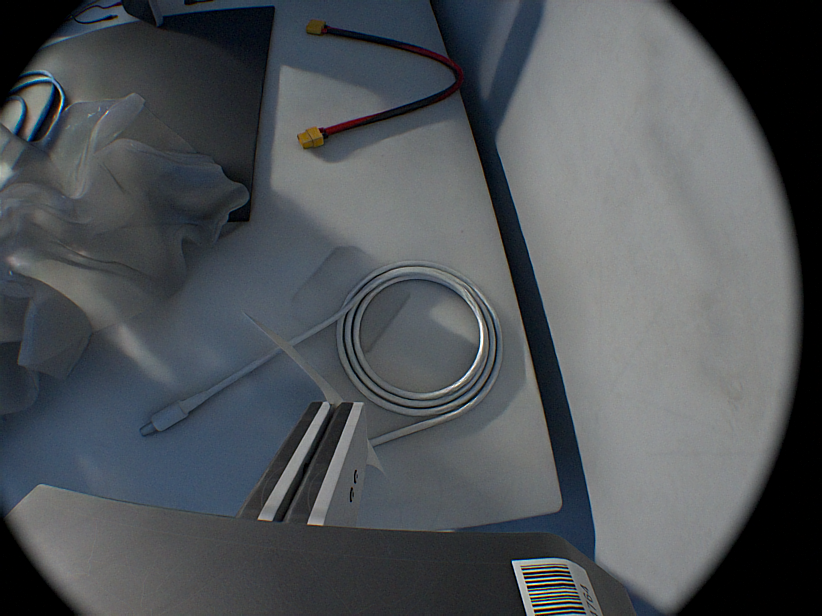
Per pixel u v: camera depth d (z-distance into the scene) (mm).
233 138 278
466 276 246
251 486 191
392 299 237
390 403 212
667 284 143
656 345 151
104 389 206
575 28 180
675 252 138
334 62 325
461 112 306
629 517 168
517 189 272
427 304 237
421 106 302
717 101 107
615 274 175
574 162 200
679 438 139
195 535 51
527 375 222
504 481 199
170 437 198
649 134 144
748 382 107
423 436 206
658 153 140
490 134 311
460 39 356
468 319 234
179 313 226
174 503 185
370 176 274
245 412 206
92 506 55
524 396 217
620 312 174
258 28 337
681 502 136
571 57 188
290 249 247
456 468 200
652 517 152
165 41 327
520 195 268
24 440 190
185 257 241
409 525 188
